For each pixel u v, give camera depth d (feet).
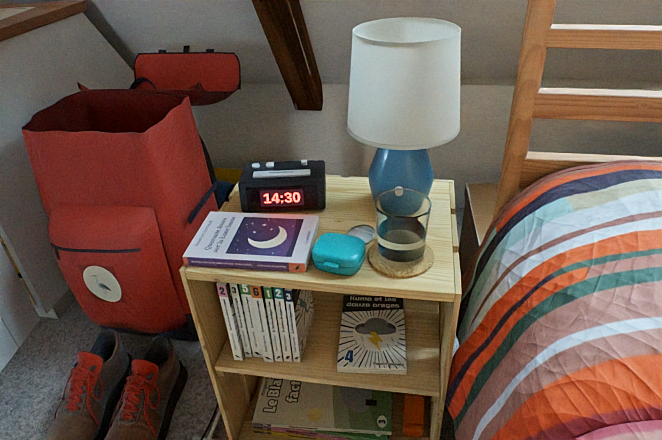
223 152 6.336
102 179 3.326
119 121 3.972
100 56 4.827
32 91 3.985
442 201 2.828
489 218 4.037
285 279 2.320
